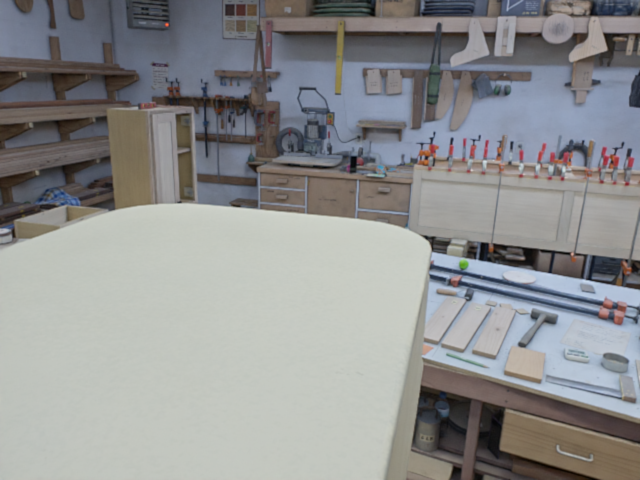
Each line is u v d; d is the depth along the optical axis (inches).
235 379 5.99
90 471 4.53
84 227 11.78
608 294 99.12
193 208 13.80
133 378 5.95
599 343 79.76
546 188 126.45
